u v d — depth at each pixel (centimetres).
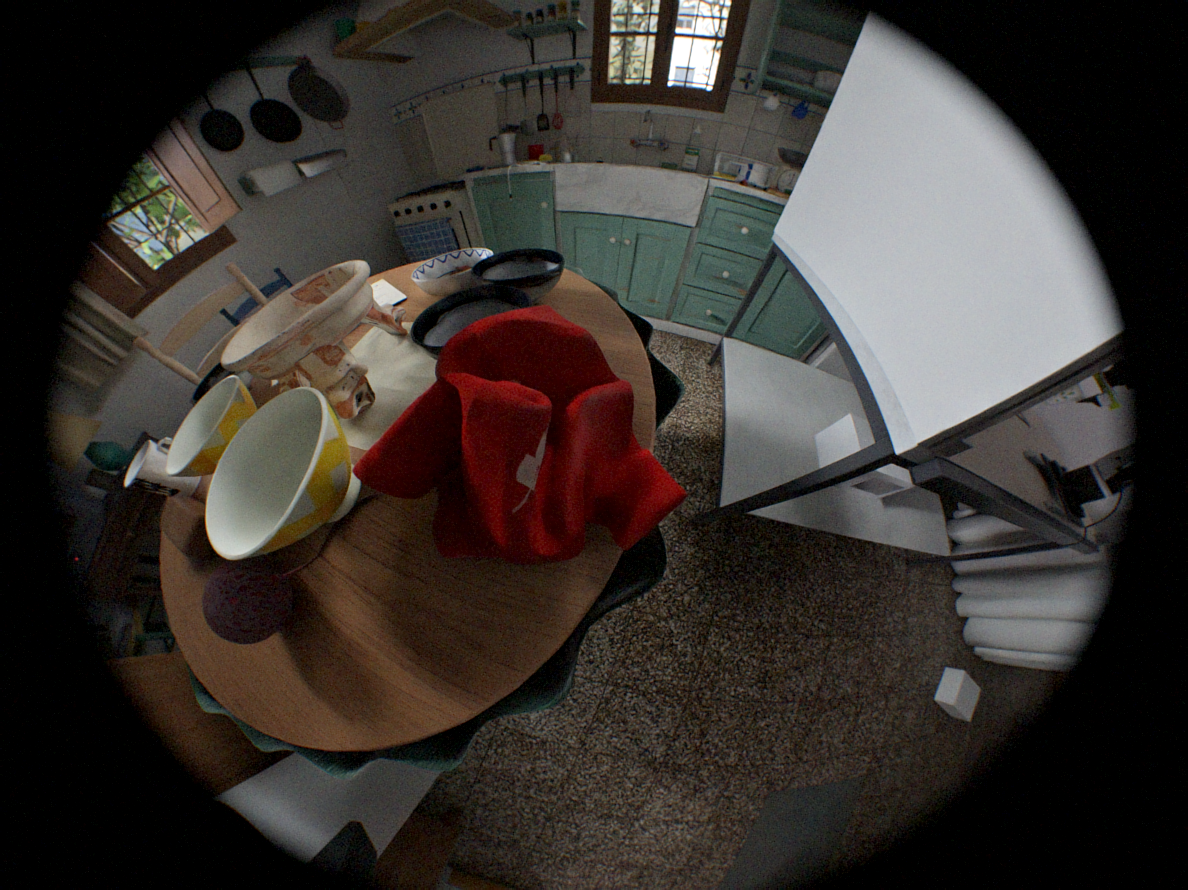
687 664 63.8
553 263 30.4
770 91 38.7
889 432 22.4
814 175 35.9
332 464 12.2
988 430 19.9
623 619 72.6
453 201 88.4
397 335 29.5
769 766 38.2
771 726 47.6
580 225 97.5
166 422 41.0
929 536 59.2
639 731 51.6
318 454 10.9
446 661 12.5
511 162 89.3
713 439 107.8
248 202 39.7
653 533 20.3
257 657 9.2
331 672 10.5
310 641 11.4
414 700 10.6
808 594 72.7
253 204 42.3
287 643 10.7
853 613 66.0
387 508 17.9
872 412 26.5
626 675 62.6
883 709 40.2
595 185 77.9
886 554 76.8
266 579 10.5
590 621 16.0
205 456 11.3
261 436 13.2
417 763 8.4
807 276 45.0
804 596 72.5
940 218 11.0
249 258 55.0
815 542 83.1
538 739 49.7
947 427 14.2
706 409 116.2
